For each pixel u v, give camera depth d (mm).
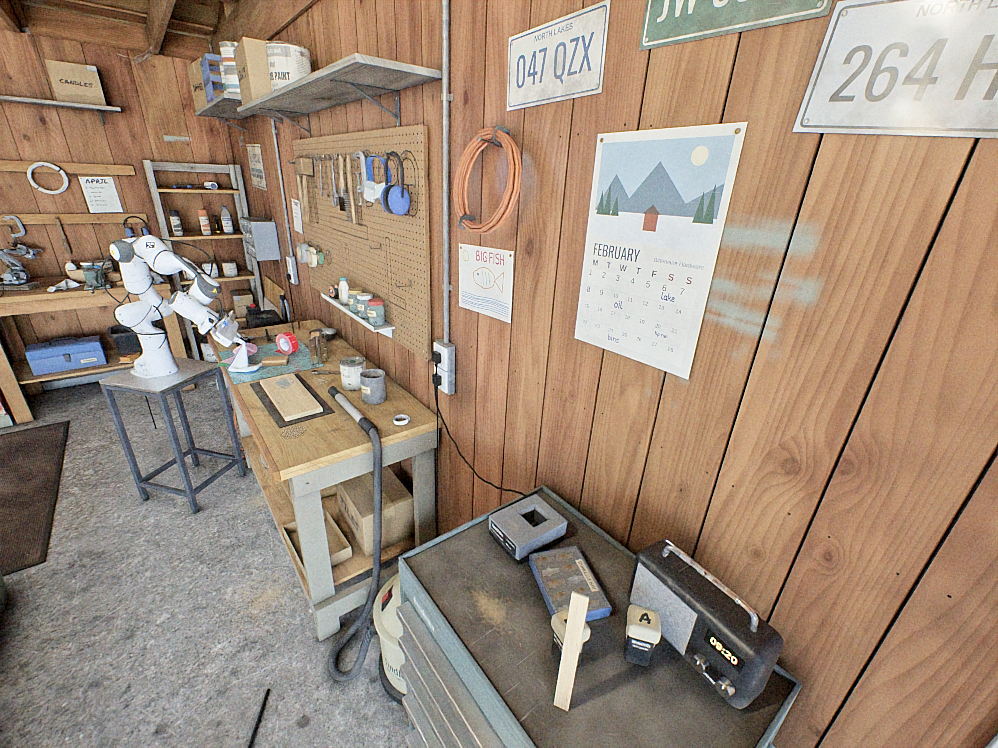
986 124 494
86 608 1895
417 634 932
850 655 730
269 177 3048
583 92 900
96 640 1771
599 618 890
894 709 696
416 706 1106
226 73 2310
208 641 1788
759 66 653
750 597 852
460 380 1559
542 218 1072
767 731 711
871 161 578
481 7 1080
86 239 3487
